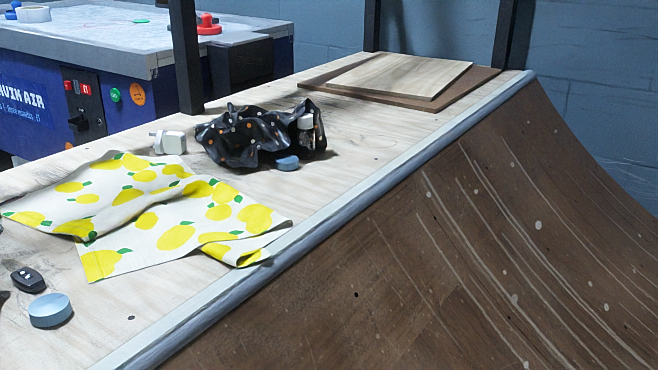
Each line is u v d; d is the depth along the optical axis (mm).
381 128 1227
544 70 1707
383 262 891
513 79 1597
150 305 654
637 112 1602
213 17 2013
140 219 830
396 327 842
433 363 852
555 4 1623
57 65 1719
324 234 822
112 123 1661
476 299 996
